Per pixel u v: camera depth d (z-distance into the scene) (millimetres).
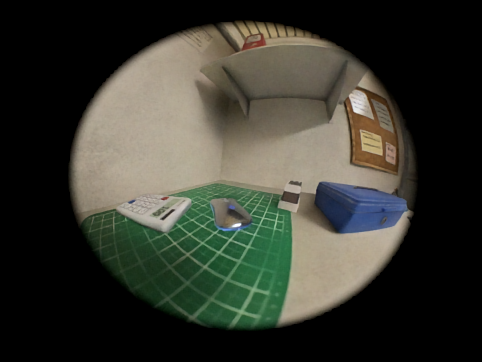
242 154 451
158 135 183
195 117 282
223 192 284
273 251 79
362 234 58
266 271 51
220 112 400
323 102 244
